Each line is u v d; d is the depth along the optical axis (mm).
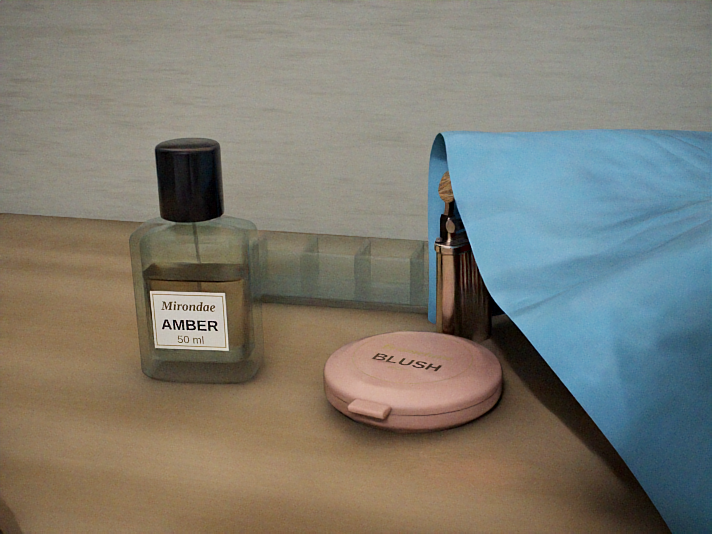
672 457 325
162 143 431
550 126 600
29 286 574
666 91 576
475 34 594
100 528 348
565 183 440
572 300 361
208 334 441
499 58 595
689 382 329
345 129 635
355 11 609
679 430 327
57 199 708
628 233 406
